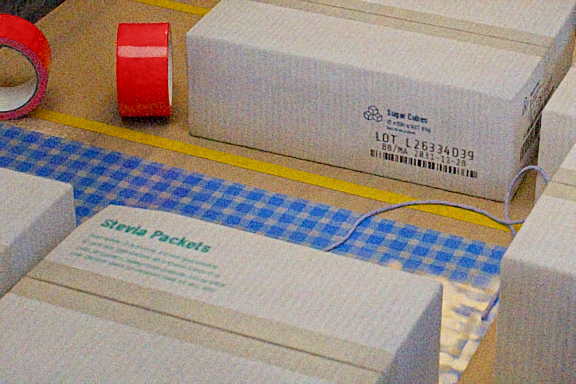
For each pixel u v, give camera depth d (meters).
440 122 1.635
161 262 1.269
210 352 1.176
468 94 1.612
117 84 1.703
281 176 1.678
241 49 1.666
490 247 1.589
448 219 1.629
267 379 1.154
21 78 1.824
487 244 1.593
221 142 1.730
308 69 1.653
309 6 1.747
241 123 1.709
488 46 1.691
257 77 1.675
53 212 1.334
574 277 1.290
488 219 1.632
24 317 1.198
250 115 1.700
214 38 1.672
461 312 1.495
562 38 1.749
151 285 1.242
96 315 1.206
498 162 1.638
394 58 1.656
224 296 1.236
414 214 1.633
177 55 1.892
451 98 1.619
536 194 1.633
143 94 1.711
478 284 1.535
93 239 1.290
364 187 1.669
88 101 1.788
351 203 1.644
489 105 1.614
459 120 1.627
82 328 1.191
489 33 1.717
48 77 1.740
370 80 1.637
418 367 1.249
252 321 1.211
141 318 1.206
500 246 1.591
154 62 1.706
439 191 1.673
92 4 1.992
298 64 1.653
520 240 1.325
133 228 1.307
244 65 1.673
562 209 1.368
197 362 1.166
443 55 1.668
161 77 1.708
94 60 1.870
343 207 1.636
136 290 1.235
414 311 1.234
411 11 1.751
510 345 1.343
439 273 1.546
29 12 2.392
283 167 1.693
